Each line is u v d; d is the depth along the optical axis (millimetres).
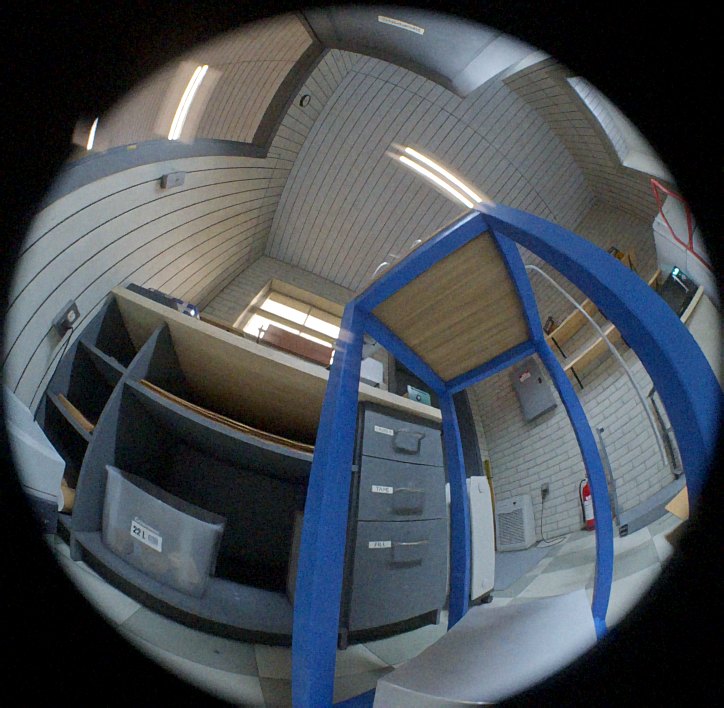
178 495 611
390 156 1265
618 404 764
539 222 125
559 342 1445
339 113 901
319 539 138
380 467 593
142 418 433
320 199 1640
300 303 2118
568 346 1394
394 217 1766
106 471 213
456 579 240
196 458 776
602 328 1025
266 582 432
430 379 516
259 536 711
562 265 110
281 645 146
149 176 239
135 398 385
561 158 686
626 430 625
